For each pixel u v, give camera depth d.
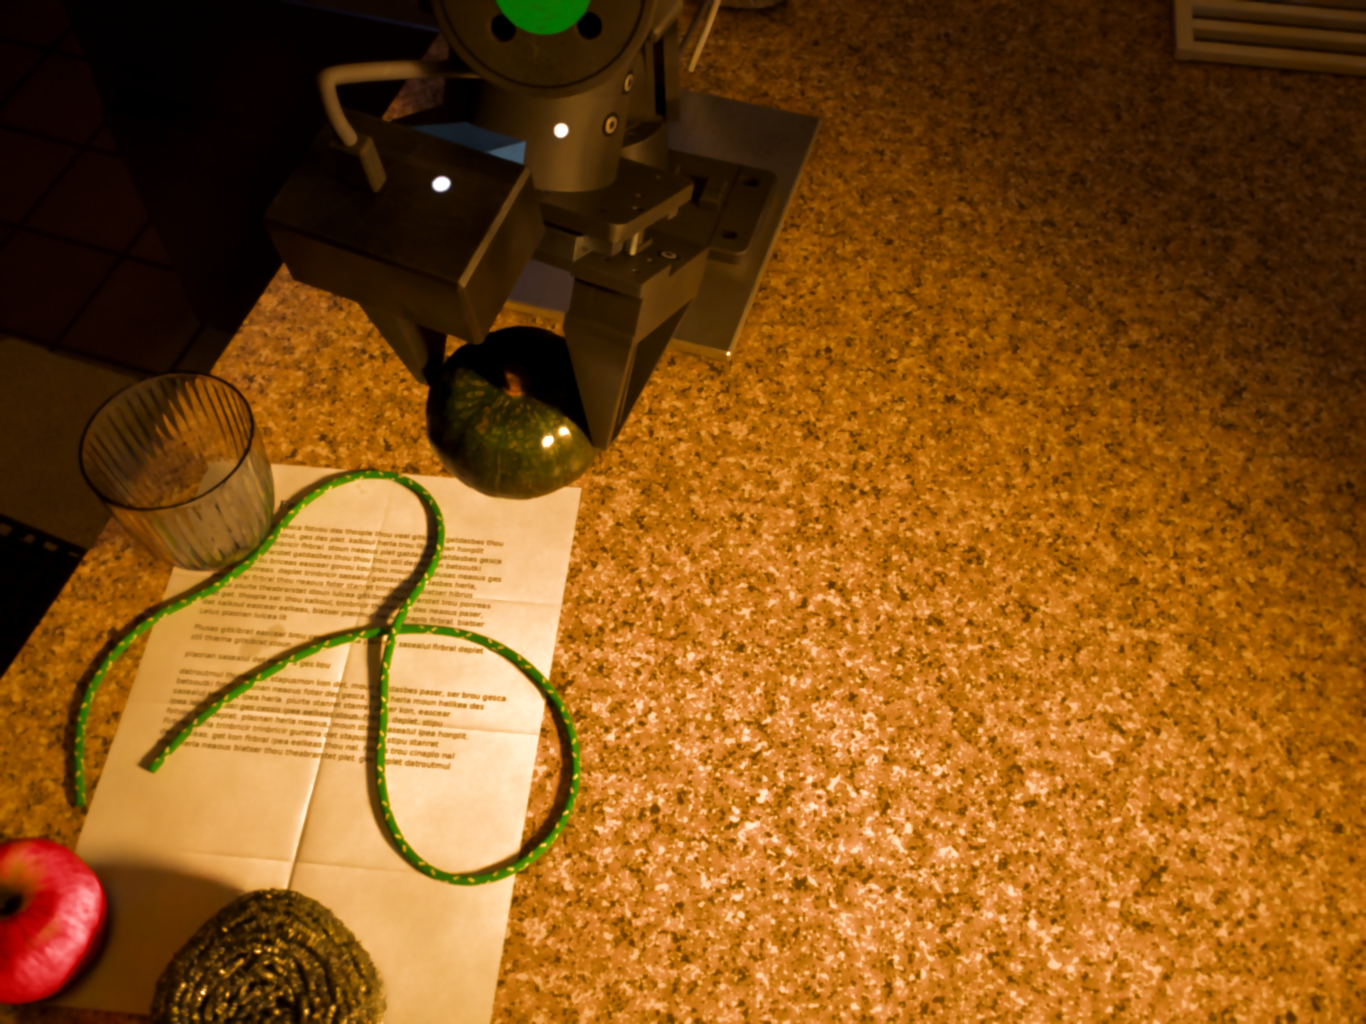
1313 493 0.768
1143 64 0.960
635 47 0.369
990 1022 0.617
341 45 1.288
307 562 0.746
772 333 0.831
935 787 0.676
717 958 0.632
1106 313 0.838
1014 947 0.634
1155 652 0.715
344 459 0.782
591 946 0.635
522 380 0.531
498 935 0.638
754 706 0.700
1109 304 0.842
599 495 0.769
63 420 1.167
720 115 0.919
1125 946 0.634
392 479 0.771
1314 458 0.780
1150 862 0.656
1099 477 0.774
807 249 0.867
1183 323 0.834
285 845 0.661
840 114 0.934
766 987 0.625
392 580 0.739
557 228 0.452
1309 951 0.633
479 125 0.450
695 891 0.649
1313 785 0.676
